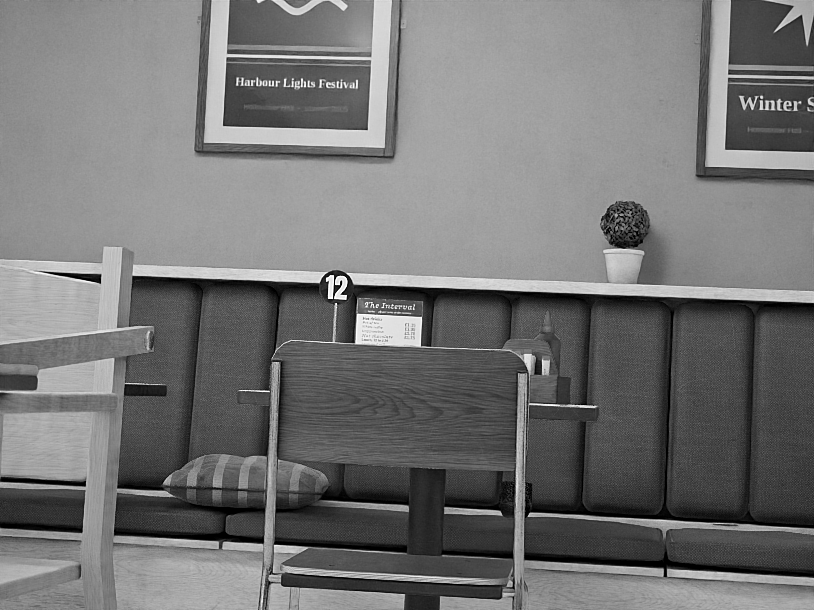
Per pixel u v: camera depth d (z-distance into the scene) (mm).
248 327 4518
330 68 4664
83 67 4773
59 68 4782
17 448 1918
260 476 4052
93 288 1925
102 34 4770
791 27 4506
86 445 1904
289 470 4123
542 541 3927
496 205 4598
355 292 4594
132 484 4511
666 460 4461
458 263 4604
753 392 4351
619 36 4579
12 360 1553
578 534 3937
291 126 4670
